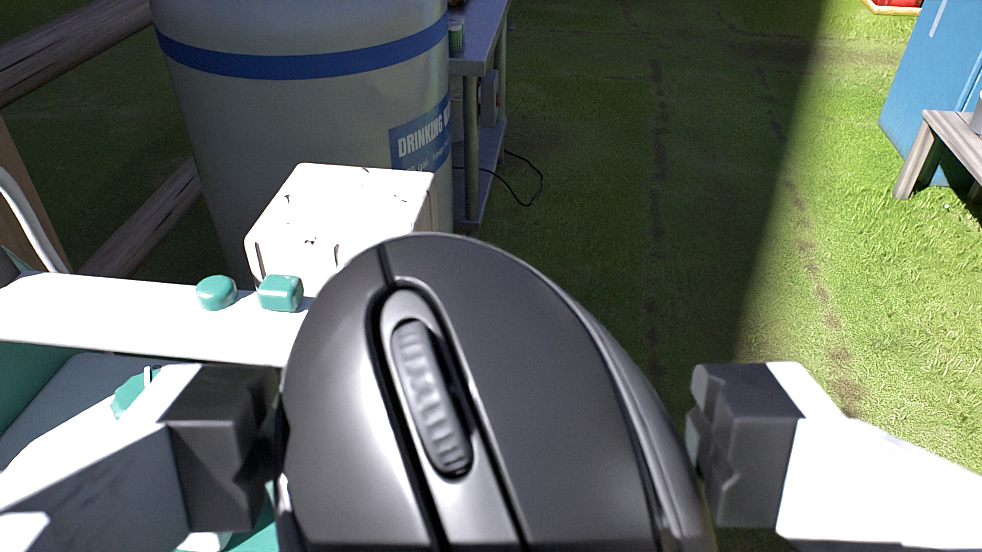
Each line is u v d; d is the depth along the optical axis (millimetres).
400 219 389
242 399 91
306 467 90
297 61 972
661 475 93
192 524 92
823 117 2824
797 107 2898
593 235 2117
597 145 2591
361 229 380
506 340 90
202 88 1028
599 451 88
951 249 2094
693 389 105
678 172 2440
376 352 91
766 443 89
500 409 85
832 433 84
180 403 90
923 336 1781
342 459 87
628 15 3835
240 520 92
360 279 94
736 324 1794
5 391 324
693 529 95
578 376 91
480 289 93
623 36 3555
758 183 2389
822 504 87
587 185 2356
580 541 84
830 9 3986
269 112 1018
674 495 94
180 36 991
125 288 289
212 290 278
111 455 79
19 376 332
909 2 3884
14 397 330
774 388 94
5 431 325
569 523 84
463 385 91
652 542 89
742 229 2159
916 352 1734
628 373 98
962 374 1676
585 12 3864
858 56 3388
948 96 2271
